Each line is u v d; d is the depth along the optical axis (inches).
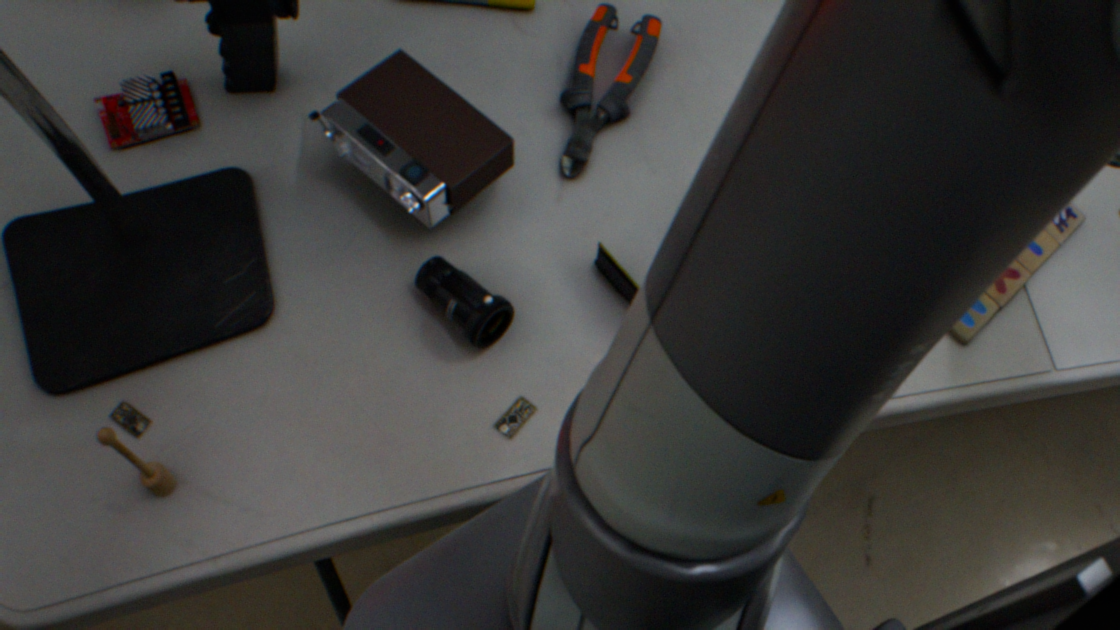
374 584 21.15
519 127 28.27
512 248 27.60
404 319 26.16
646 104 29.89
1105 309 34.59
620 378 12.16
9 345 21.94
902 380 11.66
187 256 23.73
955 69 6.98
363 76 23.85
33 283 22.06
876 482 62.37
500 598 21.85
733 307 10.00
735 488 12.62
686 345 10.79
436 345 26.39
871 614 60.76
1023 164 7.82
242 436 24.06
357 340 25.60
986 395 32.36
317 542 24.55
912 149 7.74
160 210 23.59
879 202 8.32
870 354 10.33
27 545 21.45
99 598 22.05
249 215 24.53
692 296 10.31
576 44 29.41
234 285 24.14
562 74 29.06
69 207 22.68
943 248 8.81
